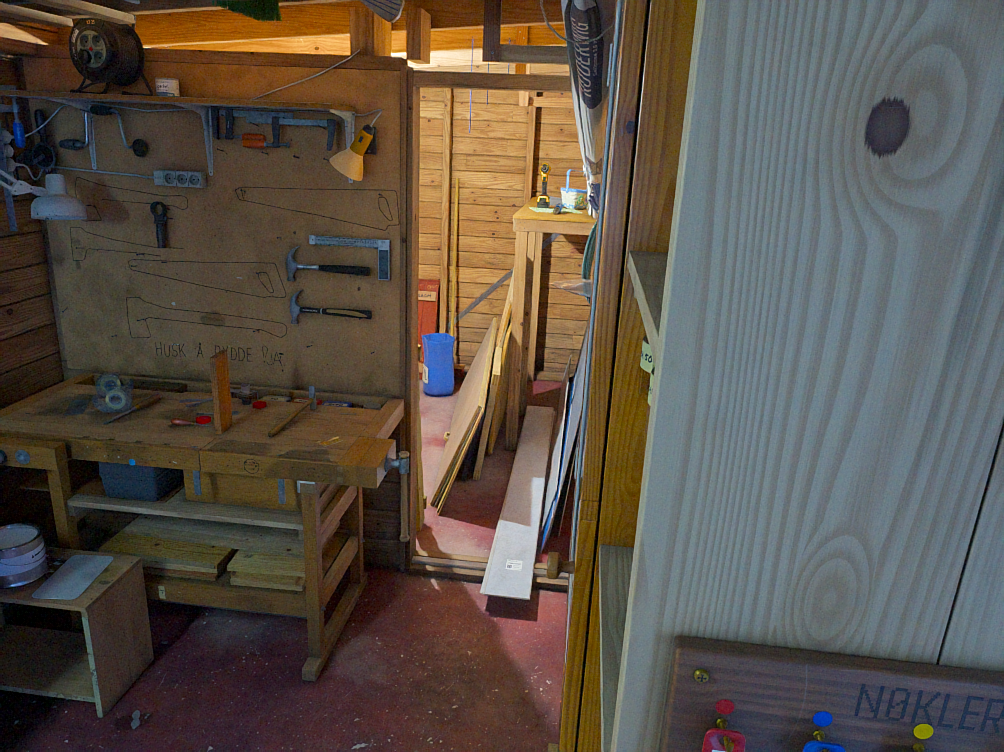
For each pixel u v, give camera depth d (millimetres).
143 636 2537
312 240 2795
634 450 818
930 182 325
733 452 375
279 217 2784
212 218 2817
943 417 357
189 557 2638
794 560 389
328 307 2870
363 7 2767
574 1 1387
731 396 366
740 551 392
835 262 341
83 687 2368
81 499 2538
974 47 308
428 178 5570
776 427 368
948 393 353
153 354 3027
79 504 2525
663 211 736
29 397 2754
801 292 347
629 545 855
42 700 2407
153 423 2567
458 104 5381
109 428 2509
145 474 2490
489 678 2595
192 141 2735
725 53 320
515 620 2915
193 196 2800
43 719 2331
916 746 398
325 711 2415
